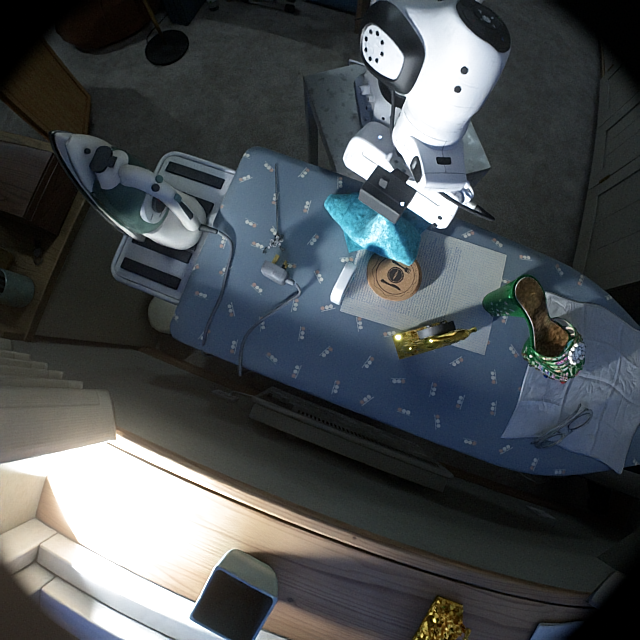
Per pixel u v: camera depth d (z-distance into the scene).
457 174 0.426
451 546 0.612
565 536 0.950
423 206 0.529
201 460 0.591
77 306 0.973
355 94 0.844
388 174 0.470
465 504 0.970
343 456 1.023
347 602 0.472
